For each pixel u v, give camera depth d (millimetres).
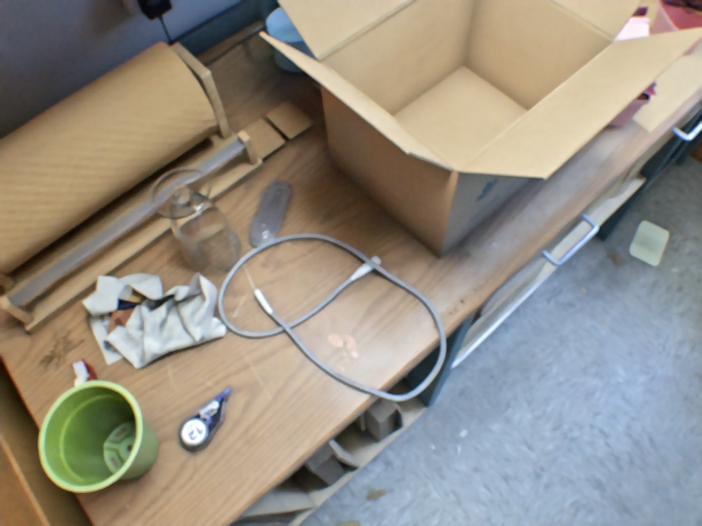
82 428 609
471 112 869
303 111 889
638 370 1561
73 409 589
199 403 676
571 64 735
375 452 1434
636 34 842
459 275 742
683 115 874
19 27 728
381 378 681
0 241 648
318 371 689
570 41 711
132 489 630
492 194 717
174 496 625
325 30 657
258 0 971
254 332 717
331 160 834
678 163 1890
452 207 636
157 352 683
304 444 648
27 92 805
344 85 605
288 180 826
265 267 760
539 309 1664
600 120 500
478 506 1415
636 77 538
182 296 716
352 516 1418
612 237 1768
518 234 767
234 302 738
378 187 759
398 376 687
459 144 840
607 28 661
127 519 614
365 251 765
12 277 747
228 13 949
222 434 657
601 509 1393
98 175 688
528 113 602
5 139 666
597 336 1616
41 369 703
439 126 858
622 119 832
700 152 1864
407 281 741
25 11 718
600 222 1387
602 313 1648
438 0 736
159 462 644
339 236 778
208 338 702
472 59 889
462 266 748
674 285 1679
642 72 540
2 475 694
